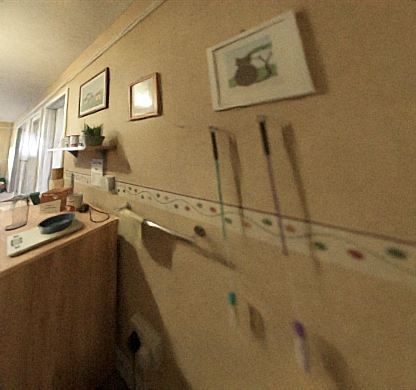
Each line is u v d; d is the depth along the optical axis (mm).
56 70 1630
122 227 605
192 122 536
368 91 292
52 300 499
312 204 323
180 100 582
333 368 281
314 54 348
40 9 916
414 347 234
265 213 372
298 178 341
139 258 624
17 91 2153
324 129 324
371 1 303
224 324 401
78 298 553
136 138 726
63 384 486
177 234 452
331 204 305
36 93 2260
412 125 257
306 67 342
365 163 284
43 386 453
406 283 244
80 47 1276
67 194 864
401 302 245
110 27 1047
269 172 352
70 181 1185
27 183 2257
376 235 267
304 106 349
